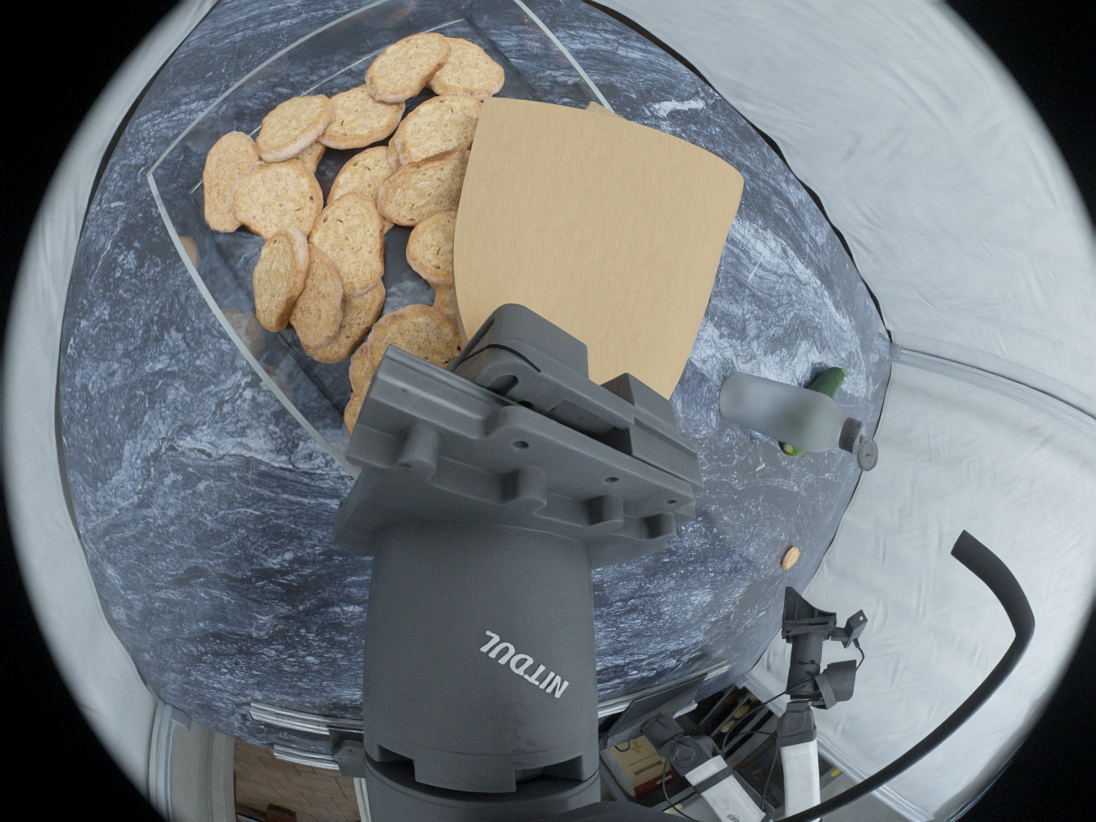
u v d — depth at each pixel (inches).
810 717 11.88
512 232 6.02
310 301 5.79
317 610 8.90
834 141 9.12
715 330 12.53
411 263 6.64
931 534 18.15
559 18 6.60
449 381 2.12
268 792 35.21
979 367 15.01
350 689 10.10
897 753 9.92
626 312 6.82
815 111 7.98
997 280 7.25
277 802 37.16
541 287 6.61
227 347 6.19
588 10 6.72
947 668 10.89
